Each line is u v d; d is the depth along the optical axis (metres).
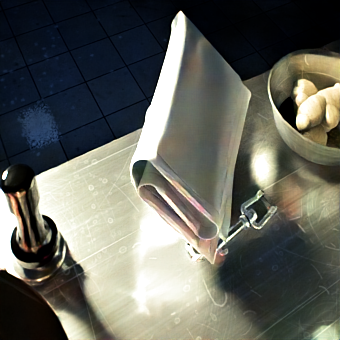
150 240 0.473
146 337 0.413
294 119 0.568
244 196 0.512
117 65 1.927
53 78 1.859
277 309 0.436
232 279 0.452
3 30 2.028
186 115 0.440
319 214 0.503
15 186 0.369
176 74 0.454
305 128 0.516
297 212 0.503
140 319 0.423
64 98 1.794
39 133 1.678
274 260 0.466
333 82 0.590
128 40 2.031
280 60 0.563
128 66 1.927
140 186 0.382
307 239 0.483
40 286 0.436
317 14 2.230
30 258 0.420
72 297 0.432
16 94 1.793
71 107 1.767
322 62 0.585
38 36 2.015
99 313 0.424
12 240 0.430
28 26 2.054
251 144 0.559
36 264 0.423
